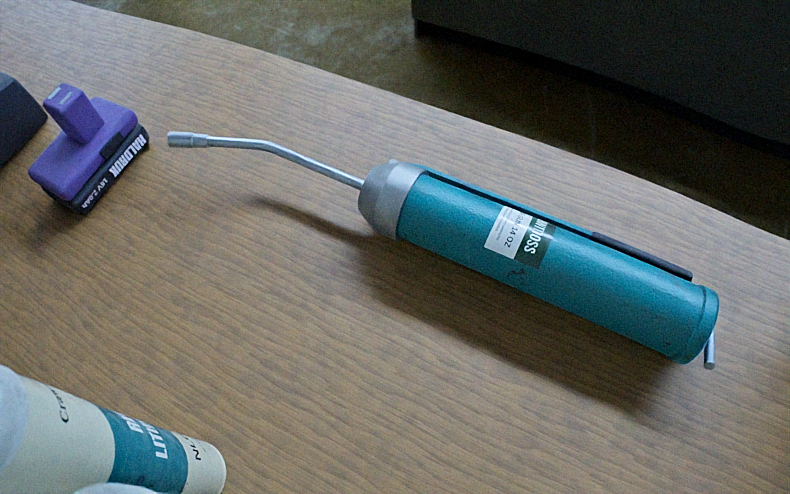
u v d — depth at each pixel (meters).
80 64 0.619
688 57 1.366
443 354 0.395
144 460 0.248
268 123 0.532
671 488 0.331
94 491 0.140
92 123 0.464
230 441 0.373
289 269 0.443
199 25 2.043
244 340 0.413
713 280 0.408
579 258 0.361
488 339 0.399
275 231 0.464
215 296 0.435
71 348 0.418
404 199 0.394
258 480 0.358
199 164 0.511
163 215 0.482
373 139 0.511
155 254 0.460
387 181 0.401
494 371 0.386
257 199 0.483
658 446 0.347
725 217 0.438
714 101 1.435
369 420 0.374
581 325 0.399
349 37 1.921
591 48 1.535
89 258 0.464
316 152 0.508
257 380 0.395
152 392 0.395
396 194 0.396
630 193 0.457
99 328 0.427
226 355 0.407
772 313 0.388
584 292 0.359
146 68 0.597
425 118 0.520
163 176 0.507
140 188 0.501
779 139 1.416
